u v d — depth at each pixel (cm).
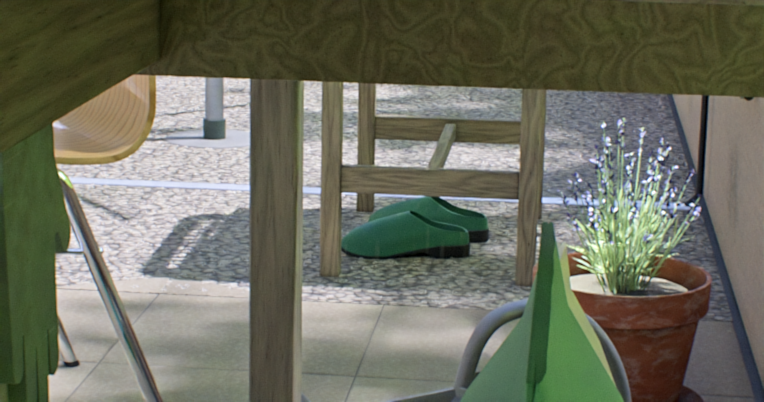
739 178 315.9
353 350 281.1
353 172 320.4
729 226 331.3
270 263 162.2
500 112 502.6
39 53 82.8
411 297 312.0
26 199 94.9
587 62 104.4
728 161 339.0
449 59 105.3
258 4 105.8
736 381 269.3
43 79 83.6
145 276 322.5
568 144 456.6
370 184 320.5
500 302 309.5
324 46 105.9
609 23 103.7
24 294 95.2
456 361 276.6
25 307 95.5
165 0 106.4
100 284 218.1
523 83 105.1
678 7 103.1
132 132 222.9
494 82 105.2
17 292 94.0
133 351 221.7
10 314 93.0
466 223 351.1
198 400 256.3
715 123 373.1
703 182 384.9
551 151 446.9
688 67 103.8
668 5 103.1
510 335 107.2
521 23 104.3
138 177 407.0
